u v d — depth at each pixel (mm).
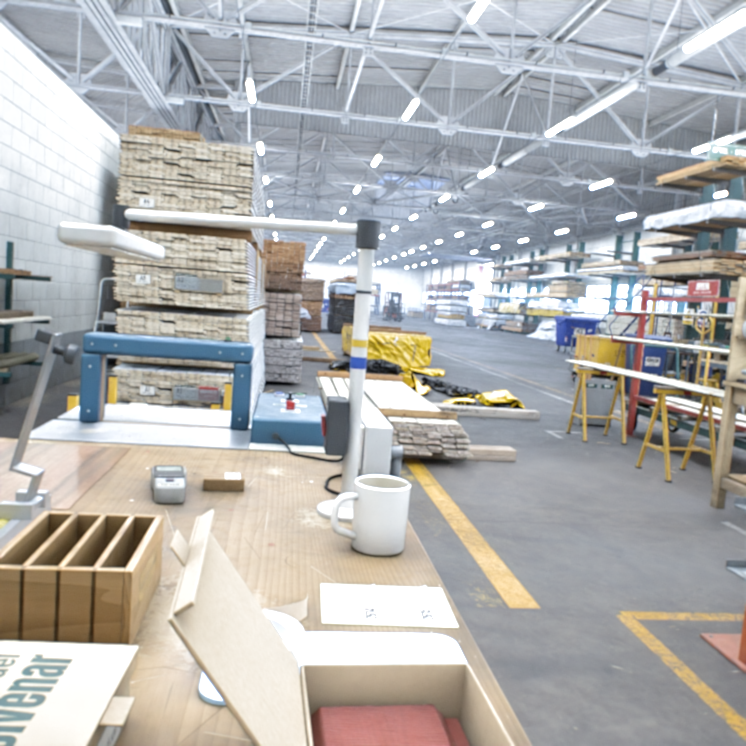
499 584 3252
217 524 1051
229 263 5092
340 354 16349
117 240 980
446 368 14797
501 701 632
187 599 378
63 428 1639
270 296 9679
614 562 3672
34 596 649
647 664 2598
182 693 606
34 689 492
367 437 1334
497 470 5601
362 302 1113
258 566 901
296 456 1540
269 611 720
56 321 8059
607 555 3773
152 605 768
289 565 913
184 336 5118
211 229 5457
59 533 741
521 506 4604
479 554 3632
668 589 3355
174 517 1067
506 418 8413
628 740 2116
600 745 2080
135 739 540
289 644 655
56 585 650
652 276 16144
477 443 6678
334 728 529
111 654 547
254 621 510
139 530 818
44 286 7582
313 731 534
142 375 5091
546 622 2888
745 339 4863
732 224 14140
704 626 2969
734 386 4802
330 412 1109
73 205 8407
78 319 8917
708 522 4573
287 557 940
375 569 922
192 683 622
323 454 1581
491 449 5933
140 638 694
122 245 1015
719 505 4944
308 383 10325
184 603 375
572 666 2539
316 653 683
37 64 6961
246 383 1764
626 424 8698
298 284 9716
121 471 1305
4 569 643
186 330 5099
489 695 641
